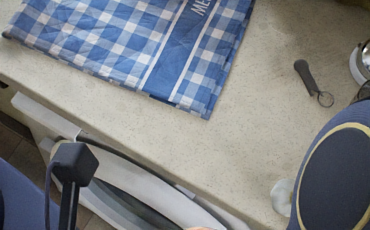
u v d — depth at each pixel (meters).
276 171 0.831
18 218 0.702
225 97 0.869
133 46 0.883
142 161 0.846
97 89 0.858
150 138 0.836
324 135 0.297
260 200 0.813
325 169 0.280
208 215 1.051
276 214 0.807
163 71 0.870
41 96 0.849
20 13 0.876
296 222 0.293
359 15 0.944
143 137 0.835
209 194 0.814
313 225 0.275
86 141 1.139
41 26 0.883
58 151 0.422
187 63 0.879
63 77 0.861
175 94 0.856
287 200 0.780
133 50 0.880
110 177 1.047
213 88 0.866
